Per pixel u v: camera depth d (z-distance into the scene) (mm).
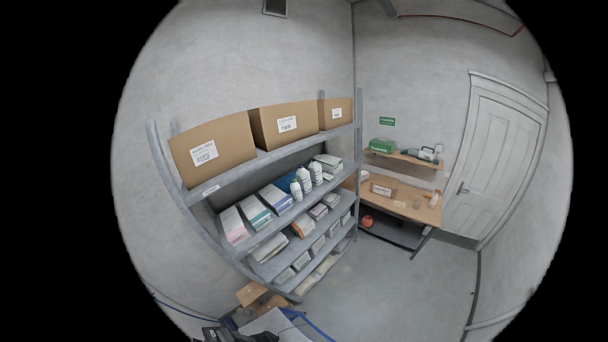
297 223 939
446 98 1013
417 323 641
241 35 436
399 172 1698
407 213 1242
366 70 1381
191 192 273
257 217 578
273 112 509
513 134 615
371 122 1655
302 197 802
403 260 1472
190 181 280
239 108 650
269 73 724
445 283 992
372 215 2022
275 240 802
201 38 240
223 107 562
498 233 886
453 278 1006
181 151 237
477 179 1067
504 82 477
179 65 217
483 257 971
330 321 821
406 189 1586
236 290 735
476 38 468
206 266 520
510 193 763
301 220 966
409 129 1403
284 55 748
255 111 482
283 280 825
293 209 733
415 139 1405
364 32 1133
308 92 1055
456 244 1460
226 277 667
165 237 265
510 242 559
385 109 1475
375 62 1272
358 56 1342
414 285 1113
